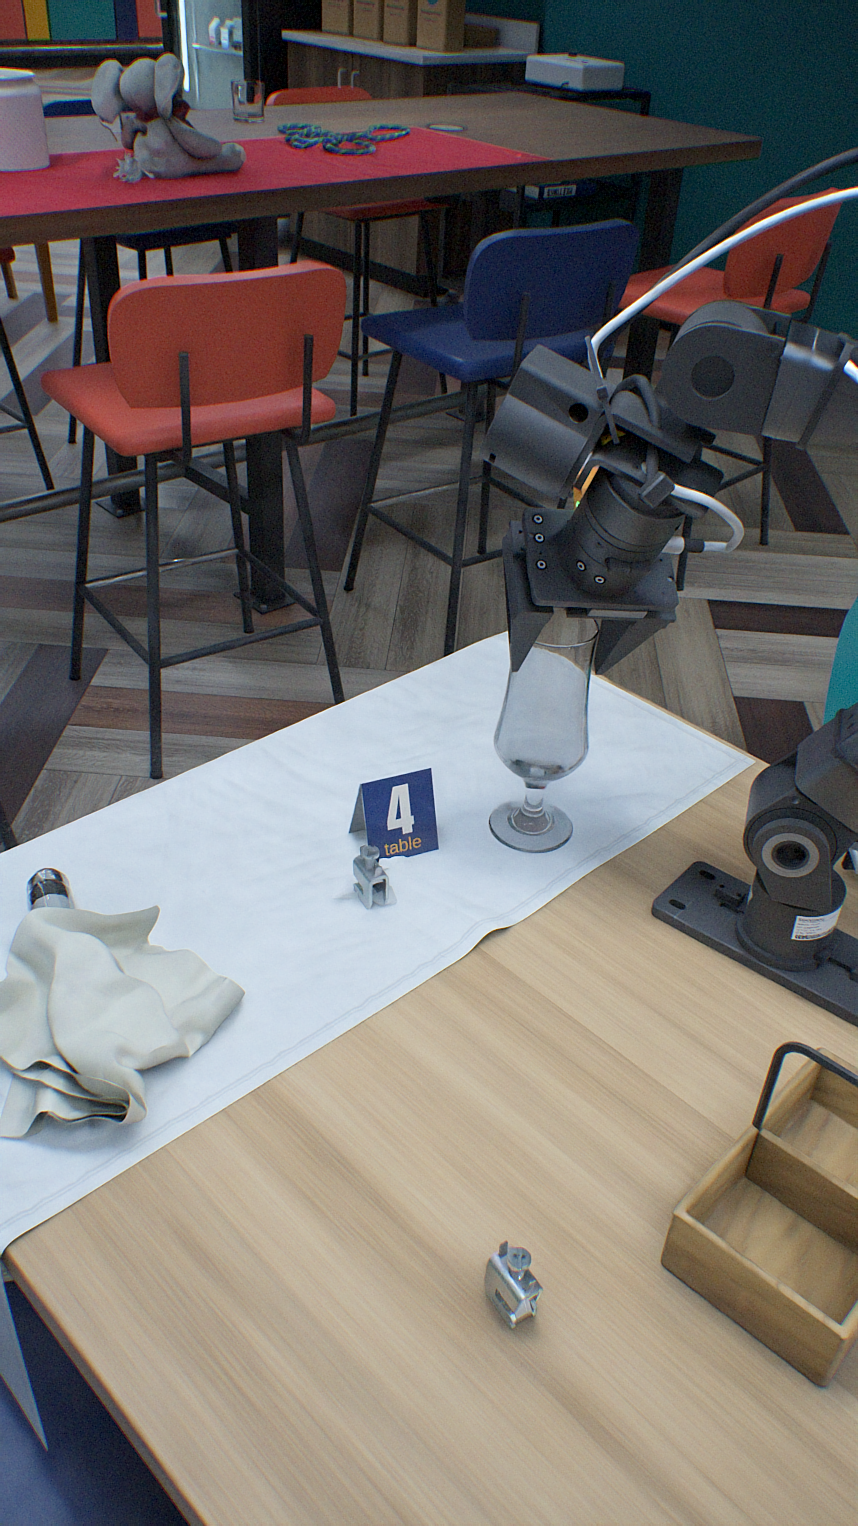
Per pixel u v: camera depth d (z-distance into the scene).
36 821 2.172
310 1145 0.746
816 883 0.825
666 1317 0.667
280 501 2.751
